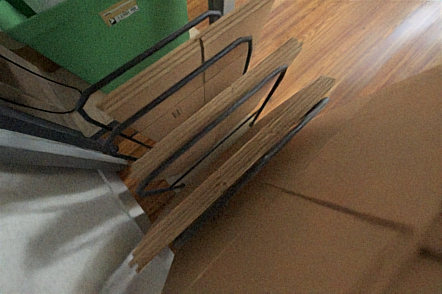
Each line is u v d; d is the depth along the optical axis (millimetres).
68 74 531
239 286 147
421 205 95
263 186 306
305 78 730
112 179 553
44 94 611
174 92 265
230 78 435
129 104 223
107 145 247
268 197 252
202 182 277
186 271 249
